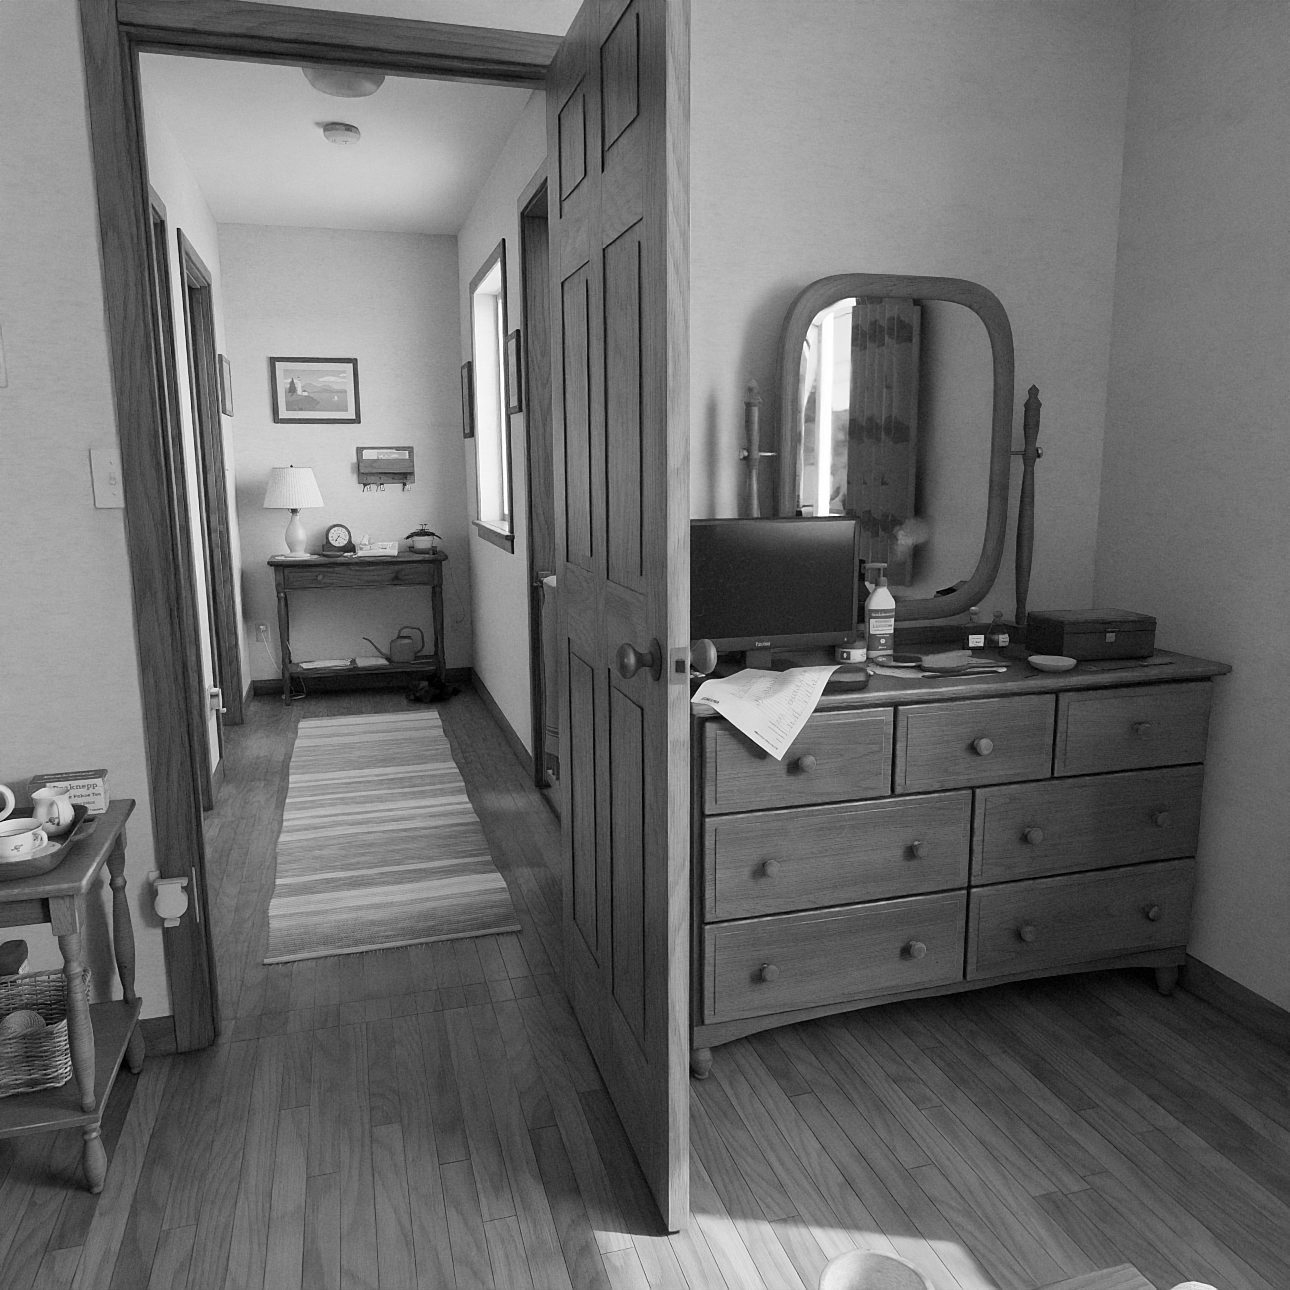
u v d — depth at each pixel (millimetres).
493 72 2096
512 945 2688
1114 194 2515
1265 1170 1824
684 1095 1637
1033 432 2423
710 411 2318
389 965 2586
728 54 2198
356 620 5679
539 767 3968
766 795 1989
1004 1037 2247
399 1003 2404
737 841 1988
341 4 1977
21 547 1976
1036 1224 1699
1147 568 2502
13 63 1846
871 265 2368
